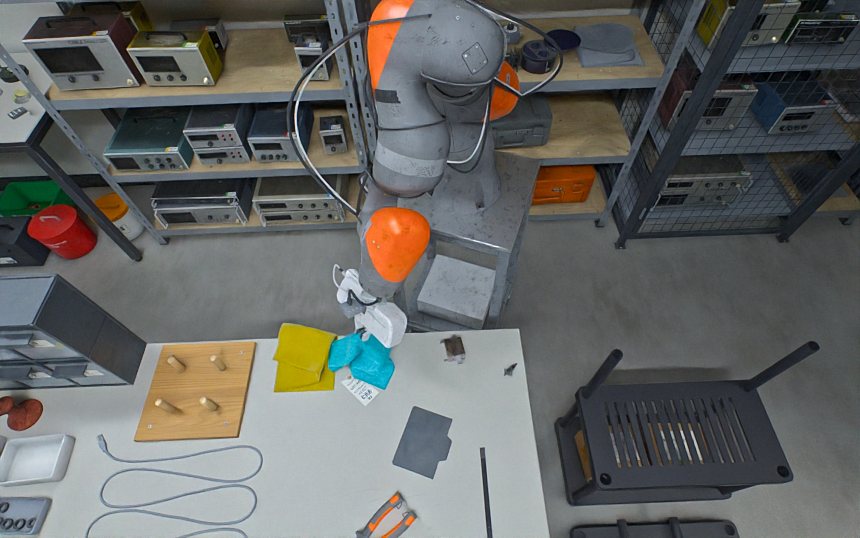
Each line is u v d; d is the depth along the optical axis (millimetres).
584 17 2034
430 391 1144
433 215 1418
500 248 1349
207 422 1097
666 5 1936
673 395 1560
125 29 1741
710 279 2356
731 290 2319
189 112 2177
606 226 2556
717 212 2404
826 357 2116
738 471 1427
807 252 2437
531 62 1783
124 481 1043
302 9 1977
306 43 1712
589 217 2486
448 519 990
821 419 1965
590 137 2194
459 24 709
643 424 1510
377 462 1056
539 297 2316
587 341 2181
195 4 1945
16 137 1769
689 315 2246
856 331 2185
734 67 1686
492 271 2025
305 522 992
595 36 1917
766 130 2062
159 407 1119
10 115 1823
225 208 2355
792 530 1744
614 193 2331
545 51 1796
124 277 2427
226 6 1956
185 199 2328
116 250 2525
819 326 2202
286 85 1803
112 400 1146
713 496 1720
